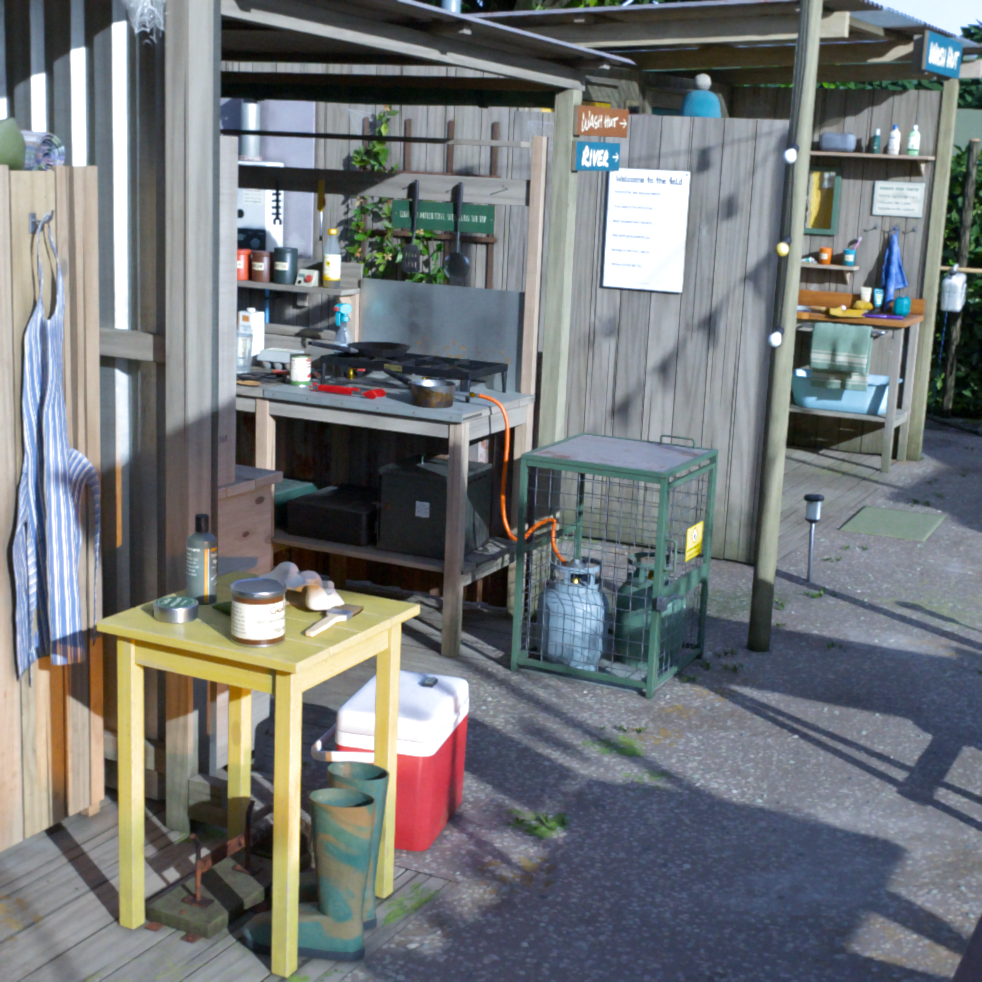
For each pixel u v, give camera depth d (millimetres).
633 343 6902
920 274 9189
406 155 7225
